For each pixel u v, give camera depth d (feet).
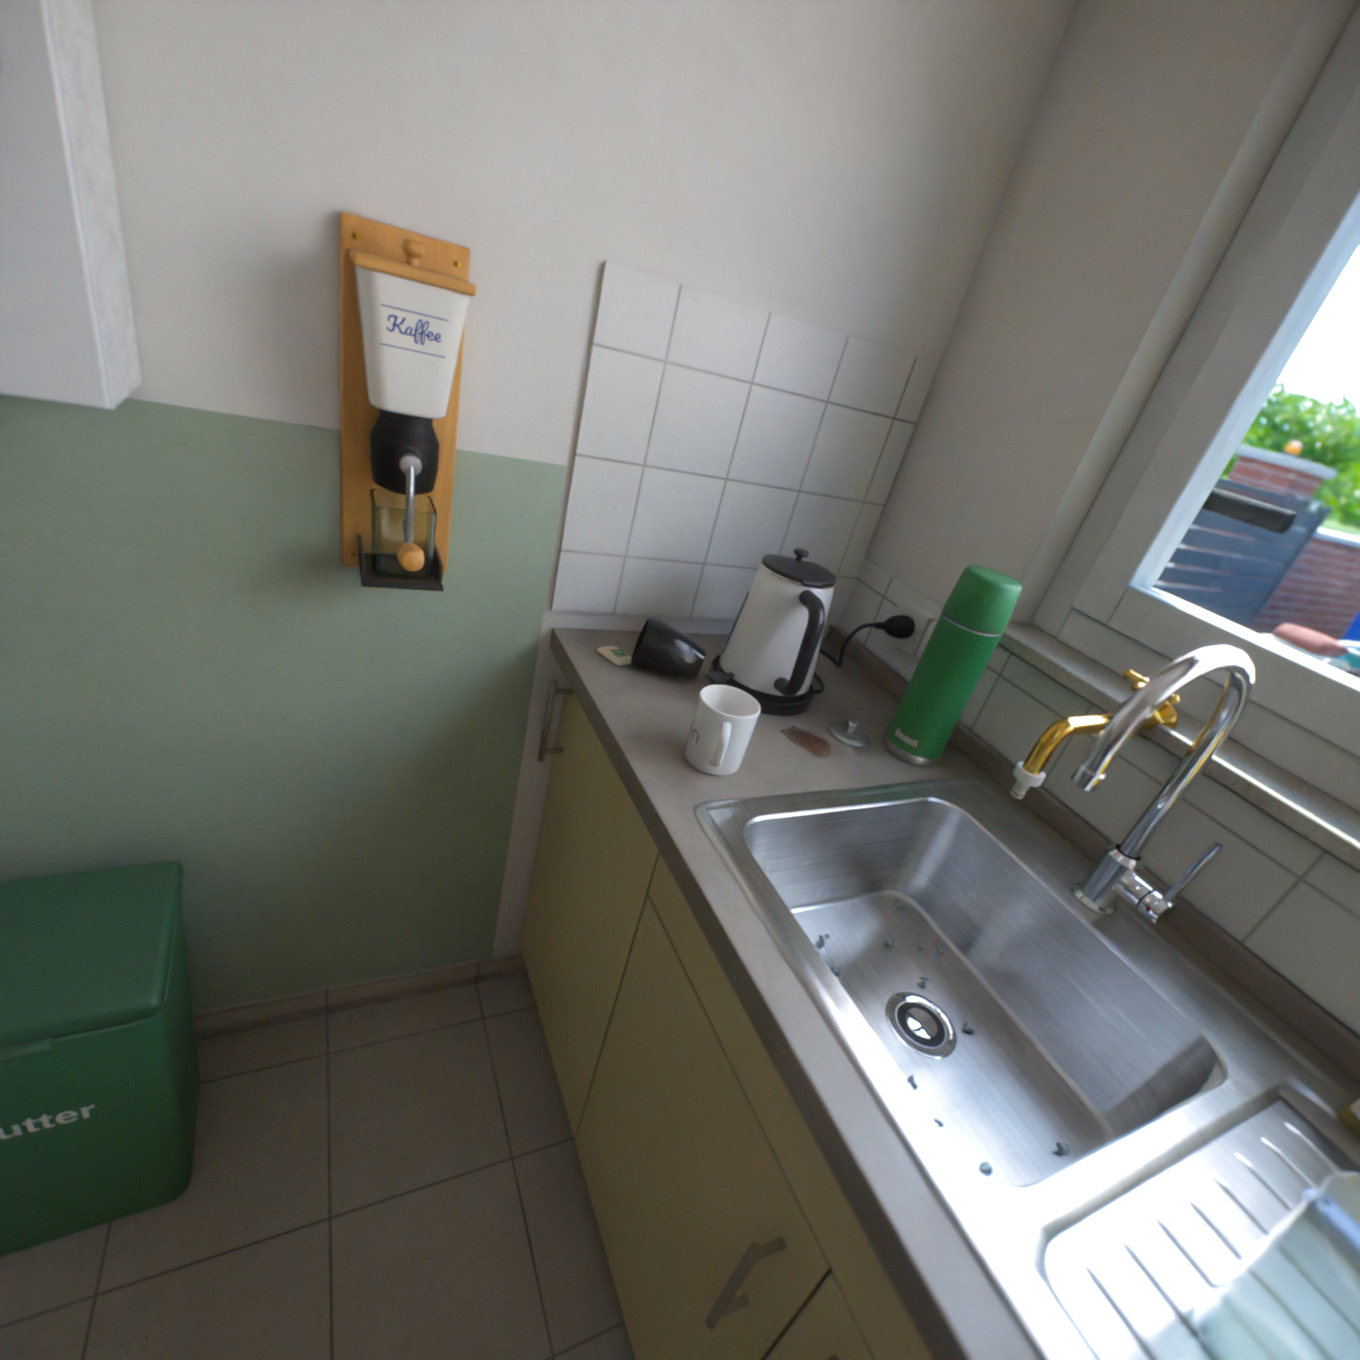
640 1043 3.151
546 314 2.981
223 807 3.587
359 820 3.975
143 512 2.767
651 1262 3.082
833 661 4.355
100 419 2.560
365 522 3.077
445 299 2.455
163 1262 3.411
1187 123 2.787
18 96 1.758
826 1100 1.784
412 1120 4.237
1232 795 2.662
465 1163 4.107
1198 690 2.990
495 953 5.091
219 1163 3.812
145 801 3.401
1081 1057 2.680
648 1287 3.116
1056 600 3.563
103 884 3.216
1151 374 3.085
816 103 2.973
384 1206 3.828
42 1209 3.217
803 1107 1.851
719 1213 2.530
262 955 4.210
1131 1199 1.770
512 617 3.683
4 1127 2.851
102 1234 3.444
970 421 3.741
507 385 3.069
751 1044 2.318
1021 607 3.605
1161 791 2.559
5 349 1.991
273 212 2.454
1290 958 2.509
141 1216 3.540
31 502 2.607
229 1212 3.640
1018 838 3.100
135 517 2.765
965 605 3.098
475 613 3.584
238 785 3.556
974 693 3.711
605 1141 3.577
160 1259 3.418
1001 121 3.340
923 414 4.031
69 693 3.007
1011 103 3.313
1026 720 3.439
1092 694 3.071
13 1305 3.163
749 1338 2.360
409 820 4.120
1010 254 3.508
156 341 2.510
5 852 3.257
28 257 1.914
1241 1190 1.870
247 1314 3.326
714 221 3.057
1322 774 2.623
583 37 2.544
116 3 2.067
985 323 3.646
